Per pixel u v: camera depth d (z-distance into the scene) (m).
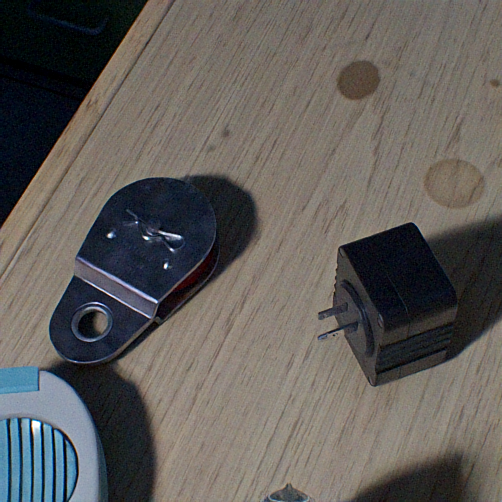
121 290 0.648
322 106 0.751
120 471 0.610
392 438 0.620
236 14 0.799
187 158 0.728
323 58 0.775
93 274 0.654
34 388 0.598
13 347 0.652
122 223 0.664
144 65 0.772
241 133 0.739
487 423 0.624
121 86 0.763
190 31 0.790
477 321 0.660
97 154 0.730
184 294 0.665
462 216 0.702
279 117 0.746
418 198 0.709
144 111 0.750
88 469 0.571
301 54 0.777
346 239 0.693
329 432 0.622
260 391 0.636
